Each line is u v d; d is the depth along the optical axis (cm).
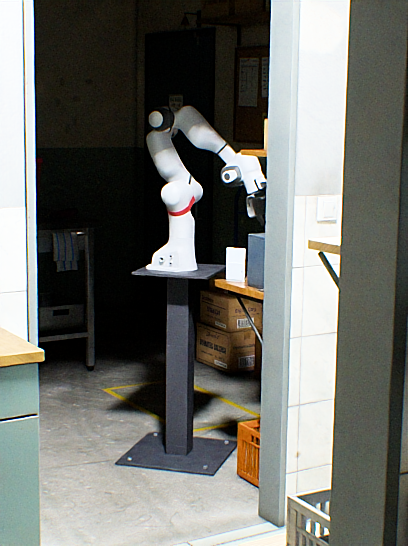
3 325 310.7
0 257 306.7
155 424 502.1
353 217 160.0
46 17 717.2
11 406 274.9
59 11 721.6
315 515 203.5
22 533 282.6
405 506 162.7
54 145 735.4
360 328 160.7
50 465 442.8
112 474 433.2
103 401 539.7
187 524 382.7
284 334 367.9
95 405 532.3
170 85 718.0
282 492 379.0
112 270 776.3
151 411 523.4
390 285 153.9
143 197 767.3
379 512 160.3
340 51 362.6
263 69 620.1
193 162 699.6
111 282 777.5
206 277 425.1
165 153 435.4
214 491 415.9
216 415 518.3
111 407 529.2
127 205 774.5
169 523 383.3
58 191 742.7
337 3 358.6
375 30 152.3
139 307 786.9
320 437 385.9
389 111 151.1
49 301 637.8
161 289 752.7
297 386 376.0
